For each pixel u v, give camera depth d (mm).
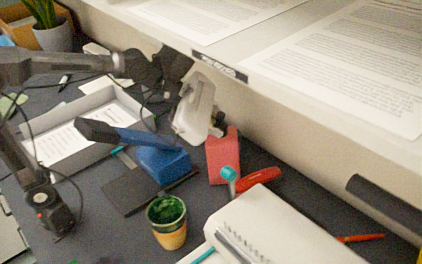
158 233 801
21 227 946
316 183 959
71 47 1688
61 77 1533
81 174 1074
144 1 664
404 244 803
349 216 872
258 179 922
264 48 483
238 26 540
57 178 1054
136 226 912
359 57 439
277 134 1003
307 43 479
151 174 990
